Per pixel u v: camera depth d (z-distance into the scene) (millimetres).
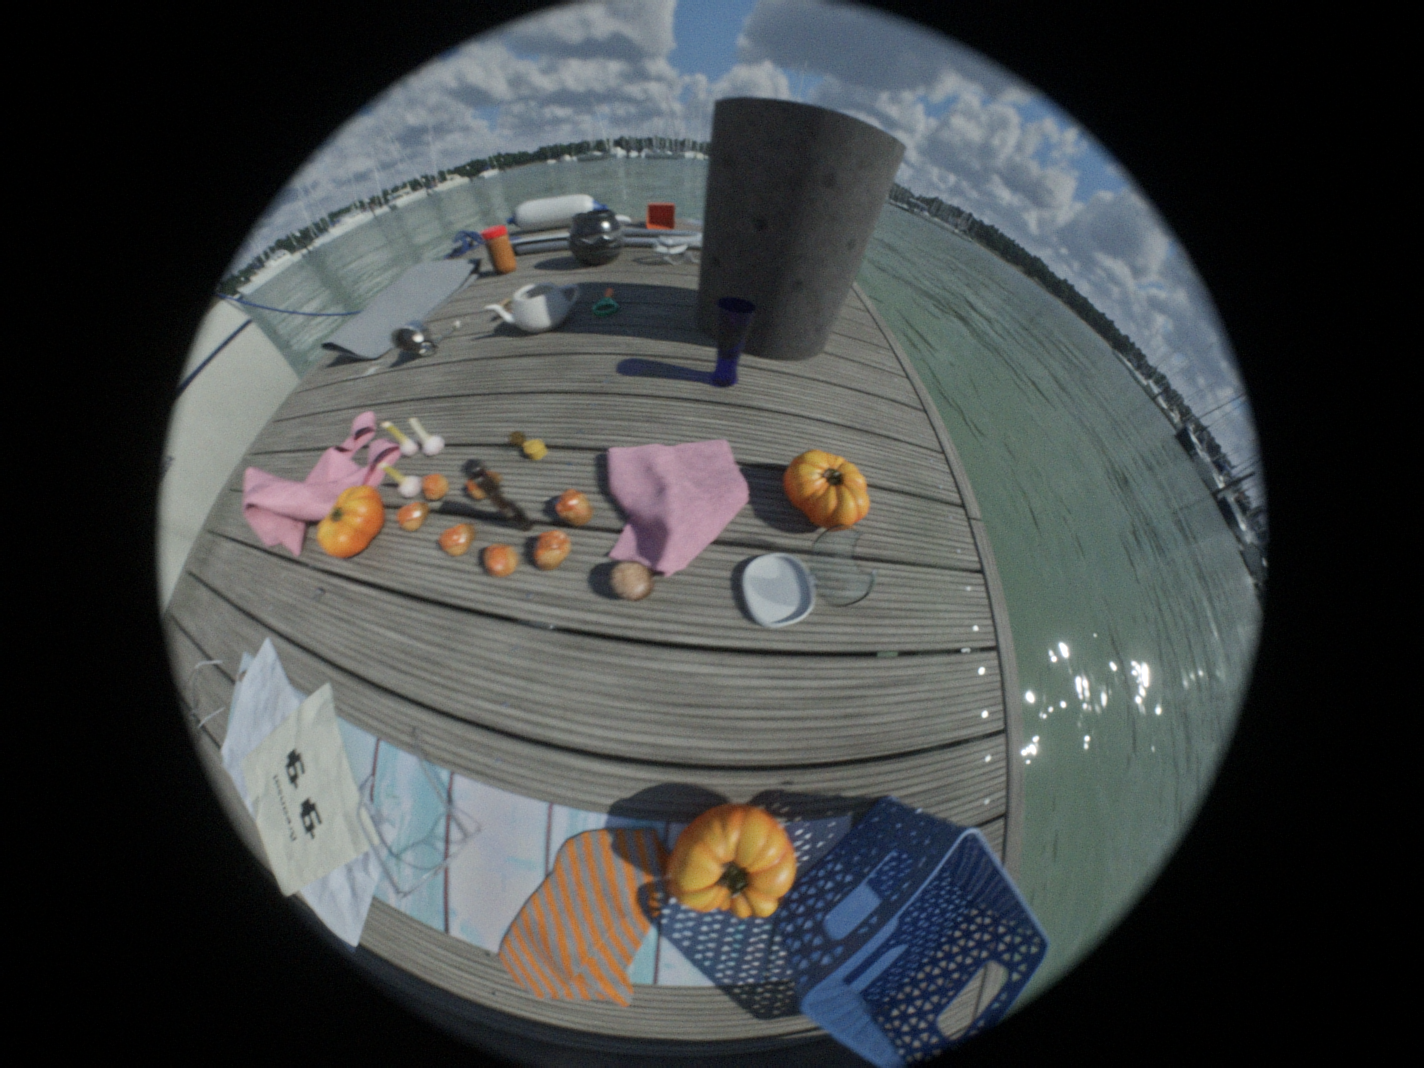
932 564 366
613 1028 100
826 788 242
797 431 432
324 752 168
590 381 441
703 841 175
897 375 561
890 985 126
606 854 194
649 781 235
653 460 352
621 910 167
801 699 280
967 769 249
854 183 227
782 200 262
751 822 186
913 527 384
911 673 298
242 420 413
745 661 292
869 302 759
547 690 258
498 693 249
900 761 255
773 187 249
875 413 482
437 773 200
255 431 483
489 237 545
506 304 511
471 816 190
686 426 413
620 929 161
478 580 294
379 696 219
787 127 178
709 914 178
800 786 243
